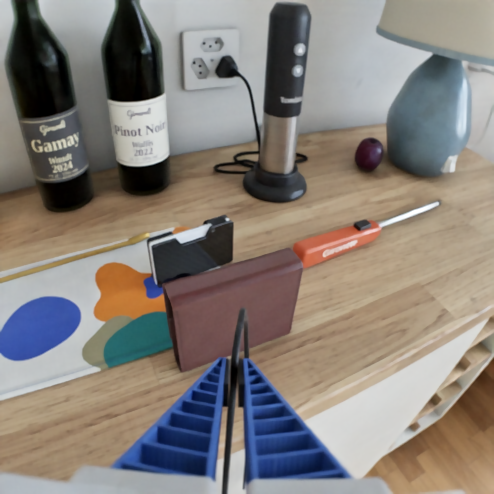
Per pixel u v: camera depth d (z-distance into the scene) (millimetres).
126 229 464
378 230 452
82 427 274
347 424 421
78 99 498
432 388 530
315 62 623
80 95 496
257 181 530
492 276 421
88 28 447
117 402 293
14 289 375
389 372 339
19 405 283
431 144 543
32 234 451
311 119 696
